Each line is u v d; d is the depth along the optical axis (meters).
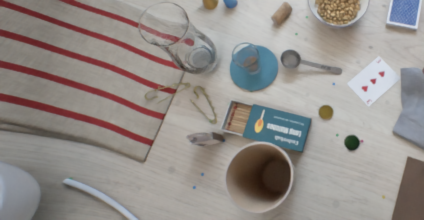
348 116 0.537
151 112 0.537
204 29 0.581
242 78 0.551
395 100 0.544
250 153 0.404
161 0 0.597
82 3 0.588
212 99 0.546
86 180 0.512
